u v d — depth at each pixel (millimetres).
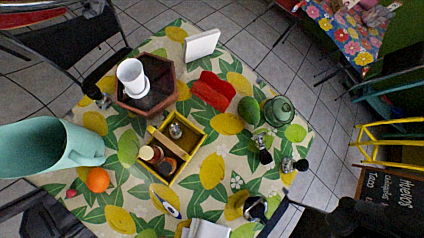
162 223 417
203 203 461
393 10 1271
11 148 245
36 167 255
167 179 437
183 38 599
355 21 1085
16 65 1064
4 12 405
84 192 383
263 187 514
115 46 1304
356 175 1545
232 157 519
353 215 94
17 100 1000
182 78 553
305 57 1810
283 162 542
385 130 1909
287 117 525
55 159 303
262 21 1806
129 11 1444
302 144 592
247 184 506
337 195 1409
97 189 348
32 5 418
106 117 462
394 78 1578
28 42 440
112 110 472
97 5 212
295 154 573
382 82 1669
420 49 1101
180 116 456
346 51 1078
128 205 408
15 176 219
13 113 974
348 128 1702
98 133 442
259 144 509
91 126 441
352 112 1806
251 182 510
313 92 1675
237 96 581
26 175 220
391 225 82
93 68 1203
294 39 1860
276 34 1792
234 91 499
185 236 385
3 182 874
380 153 1749
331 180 1438
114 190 410
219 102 510
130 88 397
